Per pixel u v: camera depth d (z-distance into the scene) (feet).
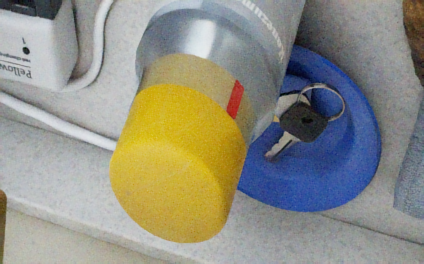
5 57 1.609
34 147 1.854
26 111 1.822
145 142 0.923
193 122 0.935
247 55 0.994
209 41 0.986
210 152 0.930
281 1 1.060
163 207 0.967
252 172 1.680
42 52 1.568
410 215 1.649
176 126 0.928
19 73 1.625
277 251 1.728
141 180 0.949
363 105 1.467
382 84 1.512
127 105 1.753
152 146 0.919
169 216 0.975
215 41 0.986
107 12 1.589
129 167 0.941
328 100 1.553
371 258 1.722
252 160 1.674
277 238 1.744
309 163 1.659
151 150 0.920
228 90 0.977
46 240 1.775
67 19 1.586
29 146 1.855
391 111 1.546
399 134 1.575
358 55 1.488
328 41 1.490
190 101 0.949
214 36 0.987
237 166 0.970
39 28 1.534
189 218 0.966
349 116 1.546
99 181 1.810
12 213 1.809
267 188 1.688
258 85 1.006
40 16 1.531
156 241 1.734
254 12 1.017
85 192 1.794
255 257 1.719
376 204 1.713
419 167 1.560
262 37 1.013
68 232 1.787
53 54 1.568
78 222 1.761
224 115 0.961
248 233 1.749
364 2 1.413
